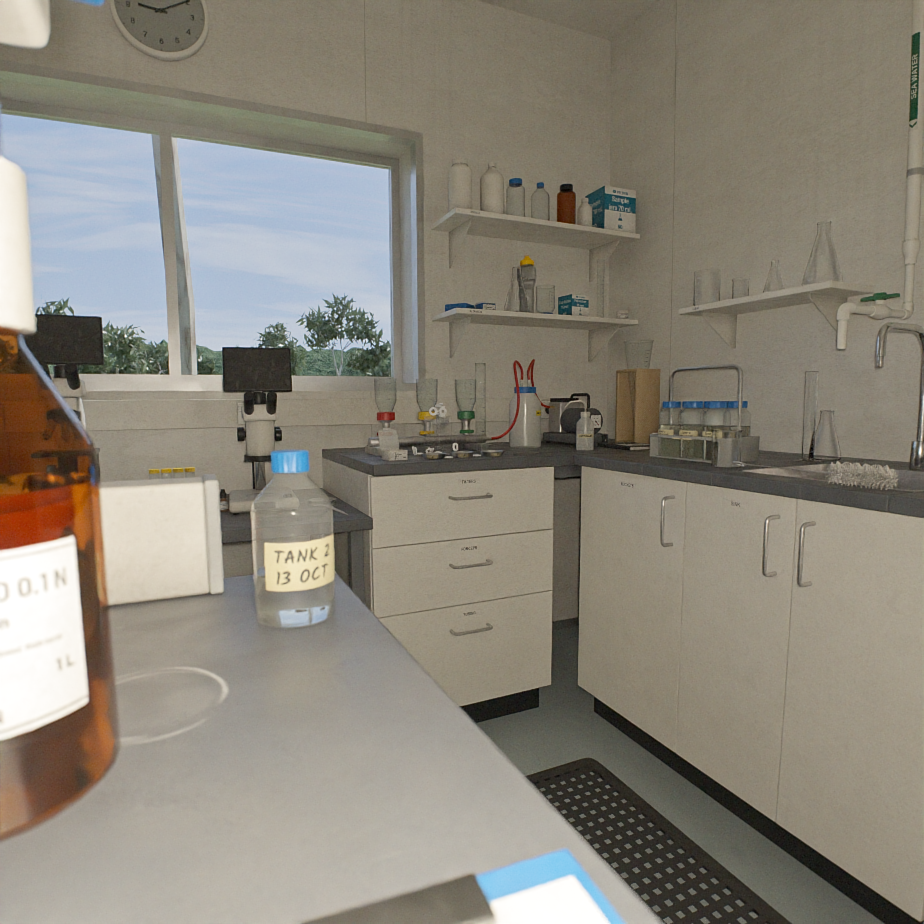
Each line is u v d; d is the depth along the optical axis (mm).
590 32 2570
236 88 2027
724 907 1230
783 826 1307
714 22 2122
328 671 373
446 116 2349
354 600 509
